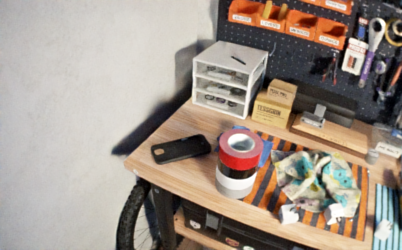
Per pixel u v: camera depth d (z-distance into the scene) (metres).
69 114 0.616
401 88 0.746
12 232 0.493
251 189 0.636
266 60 0.952
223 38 1.023
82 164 0.713
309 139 0.813
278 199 0.619
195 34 1.091
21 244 0.525
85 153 0.714
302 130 0.810
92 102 0.683
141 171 0.691
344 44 0.794
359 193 0.604
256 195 0.630
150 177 0.684
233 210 0.599
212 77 0.869
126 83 0.794
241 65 0.822
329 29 0.786
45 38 0.473
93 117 0.705
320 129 0.791
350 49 0.768
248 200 0.618
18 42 0.412
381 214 0.555
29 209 0.547
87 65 0.622
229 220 0.886
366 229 0.525
